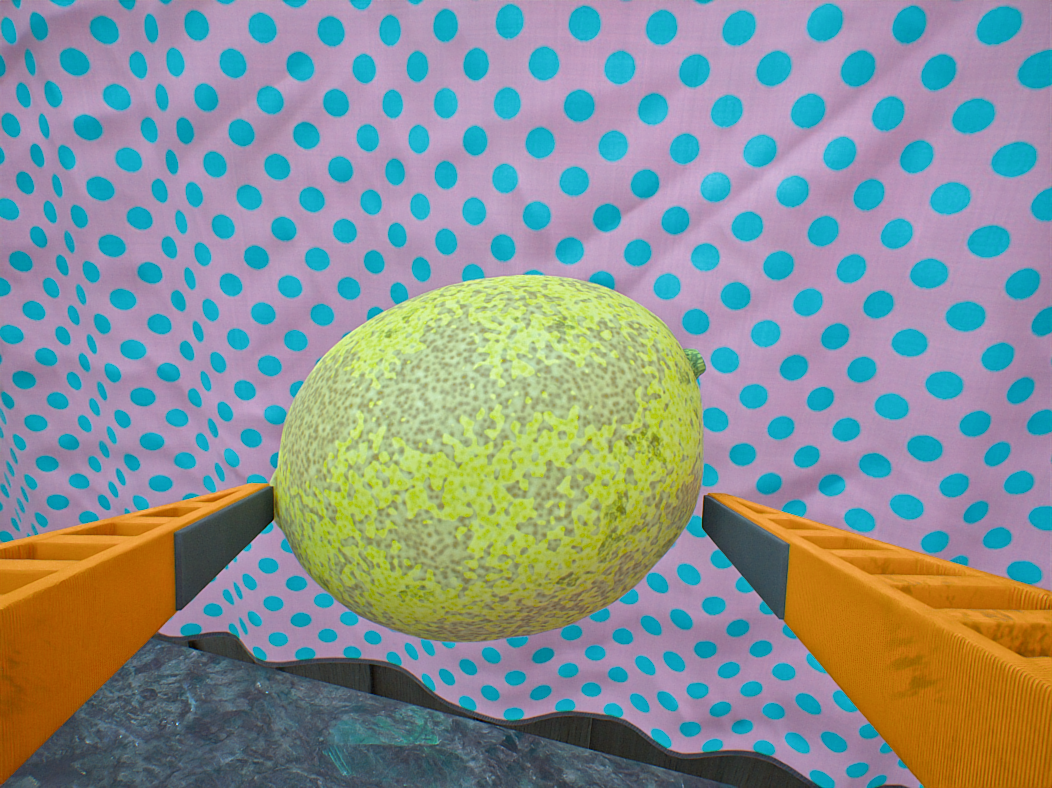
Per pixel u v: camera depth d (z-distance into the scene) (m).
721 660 0.310
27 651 0.062
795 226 0.232
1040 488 0.251
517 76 0.231
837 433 0.264
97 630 0.073
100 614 0.073
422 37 0.244
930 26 0.207
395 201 0.276
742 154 0.232
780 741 0.328
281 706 0.357
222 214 0.285
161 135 0.287
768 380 0.254
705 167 0.242
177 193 0.292
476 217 0.256
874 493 0.265
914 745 0.064
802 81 0.215
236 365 0.312
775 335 0.247
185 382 0.339
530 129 0.236
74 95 0.283
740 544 0.109
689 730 0.327
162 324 0.327
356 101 0.267
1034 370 0.233
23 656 0.062
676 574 0.302
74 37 0.275
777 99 0.220
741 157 0.233
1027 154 0.206
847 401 0.259
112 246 0.308
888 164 0.223
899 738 0.066
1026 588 0.073
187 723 0.344
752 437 0.264
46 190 0.313
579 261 0.257
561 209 0.247
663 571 0.308
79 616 0.070
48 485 0.380
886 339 0.247
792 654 0.309
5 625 0.059
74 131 0.288
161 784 0.311
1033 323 0.224
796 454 0.267
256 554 0.354
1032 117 0.203
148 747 0.330
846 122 0.217
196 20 0.256
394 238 0.283
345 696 0.365
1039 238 0.213
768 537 0.098
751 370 0.254
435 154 0.256
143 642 0.083
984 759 0.055
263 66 0.262
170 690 0.364
